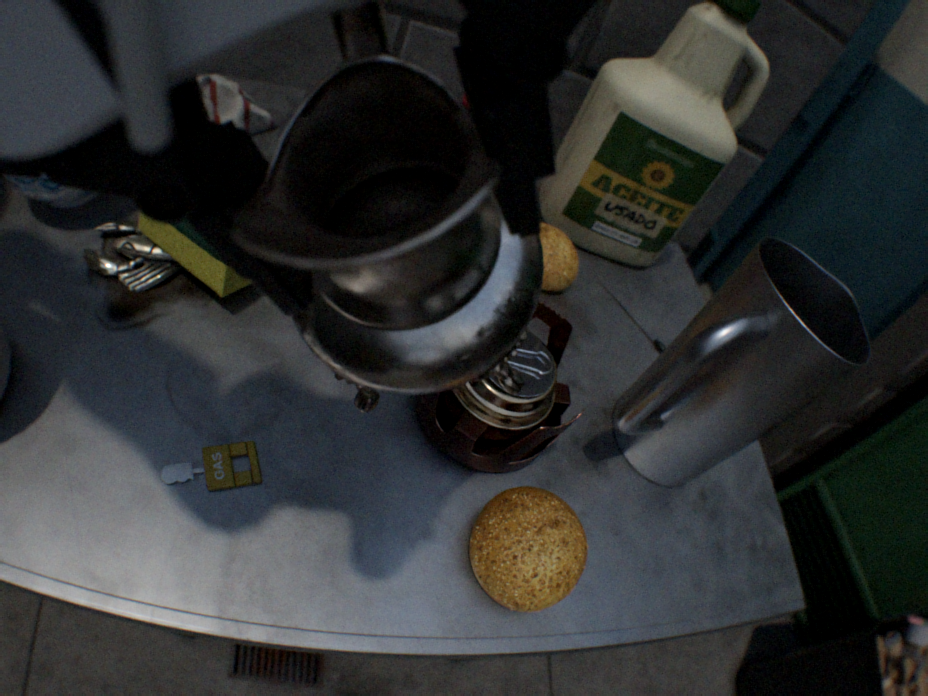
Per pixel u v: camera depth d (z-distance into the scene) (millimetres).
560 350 335
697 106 380
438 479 297
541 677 990
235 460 262
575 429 353
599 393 383
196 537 228
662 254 551
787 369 235
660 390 248
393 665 924
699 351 225
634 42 494
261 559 234
